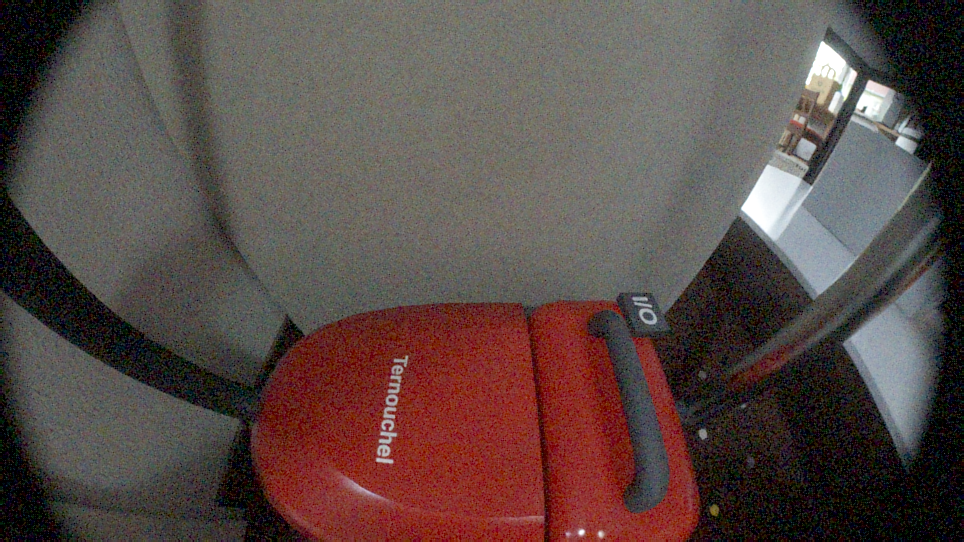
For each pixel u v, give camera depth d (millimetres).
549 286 286
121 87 86
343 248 252
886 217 143
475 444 135
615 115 149
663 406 142
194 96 124
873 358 96
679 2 85
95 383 90
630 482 112
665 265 253
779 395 286
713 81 115
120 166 107
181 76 109
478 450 133
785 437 236
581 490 116
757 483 207
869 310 51
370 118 159
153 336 151
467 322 194
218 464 200
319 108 150
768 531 157
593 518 103
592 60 124
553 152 175
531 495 115
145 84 106
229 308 253
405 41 122
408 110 156
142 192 133
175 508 129
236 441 231
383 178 195
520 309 206
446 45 125
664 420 135
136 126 112
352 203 212
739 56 96
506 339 182
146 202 139
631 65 122
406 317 201
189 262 195
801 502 161
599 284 281
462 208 216
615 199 200
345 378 161
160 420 144
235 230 231
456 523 107
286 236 239
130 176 119
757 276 493
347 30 114
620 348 141
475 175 193
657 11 93
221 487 190
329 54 123
